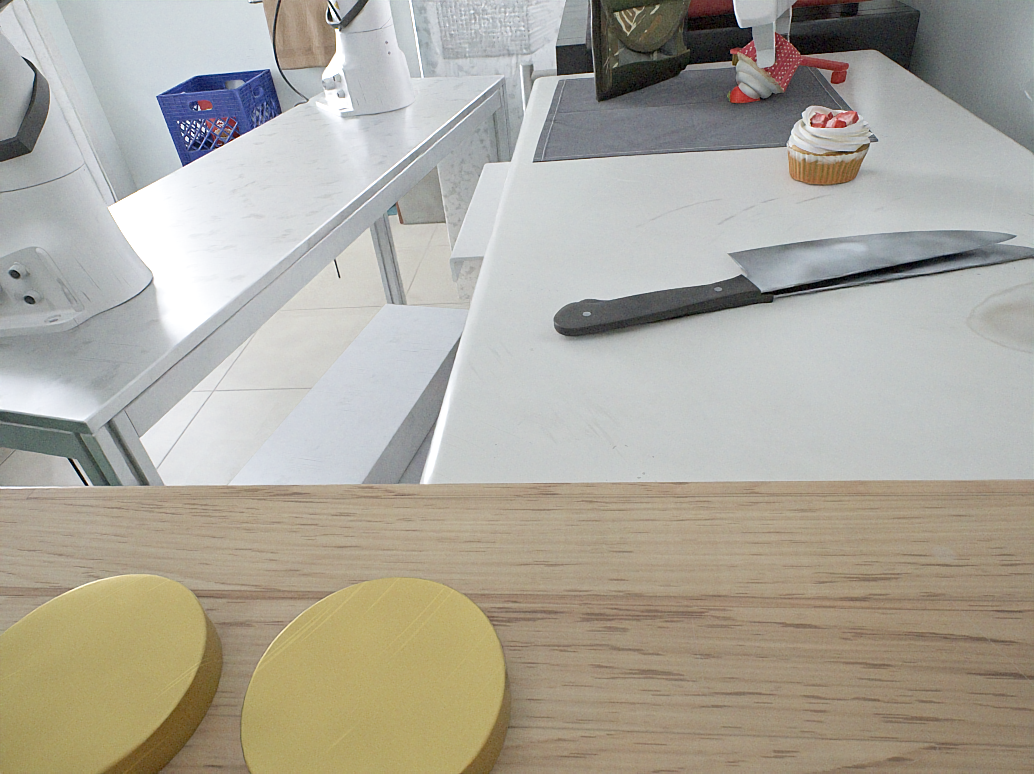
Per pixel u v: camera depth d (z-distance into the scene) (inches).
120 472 25.68
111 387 25.61
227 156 48.16
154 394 26.94
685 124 30.31
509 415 15.26
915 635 7.61
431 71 71.07
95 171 120.16
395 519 9.78
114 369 26.62
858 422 13.97
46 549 9.98
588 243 21.82
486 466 14.01
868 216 21.41
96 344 28.36
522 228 23.24
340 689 7.16
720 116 30.70
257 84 109.60
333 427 54.51
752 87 31.11
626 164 27.18
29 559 9.85
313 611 7.97
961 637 7.54
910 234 19.35
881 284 18.13
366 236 109.57
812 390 14.93
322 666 7.39
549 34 66.33
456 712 6.84
